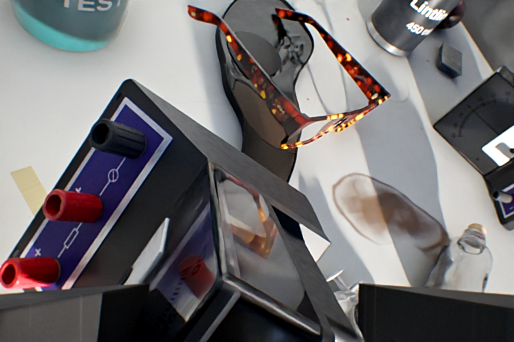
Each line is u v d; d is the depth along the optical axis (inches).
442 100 20.11
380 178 15.48
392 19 19.02
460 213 16.44
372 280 12.99
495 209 17.55
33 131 10.77
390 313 3.29
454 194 16.88
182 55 14.33
